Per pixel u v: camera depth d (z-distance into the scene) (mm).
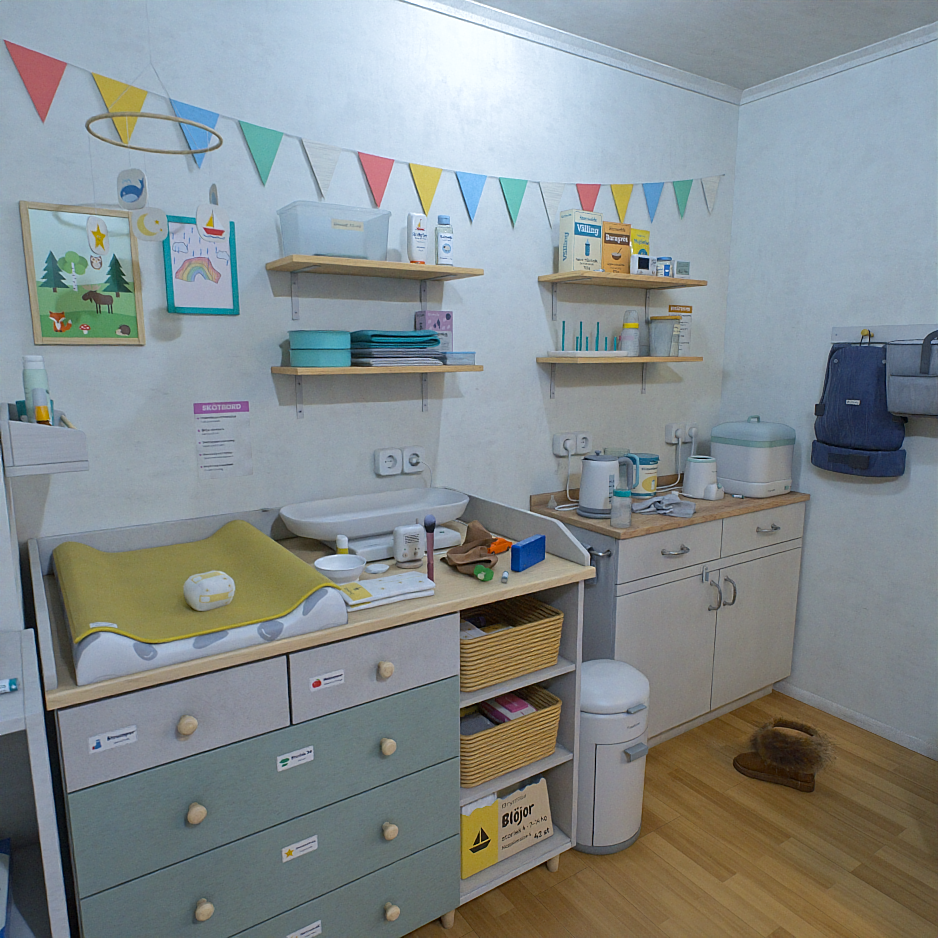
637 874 1920
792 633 2833
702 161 2770
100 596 1315
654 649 2355
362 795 1473
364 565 1634
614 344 2432
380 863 1526
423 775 1556
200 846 1290
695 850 2012
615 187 2528
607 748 1922
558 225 2419
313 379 2010
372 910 1533
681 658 2446
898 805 2210
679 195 2715
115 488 1763
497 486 2441
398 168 2059
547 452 2546
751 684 2720
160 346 1772
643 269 2399
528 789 1832
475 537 1766
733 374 2989
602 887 1874
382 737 1479
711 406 3029
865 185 2465
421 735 1536
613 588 2219
